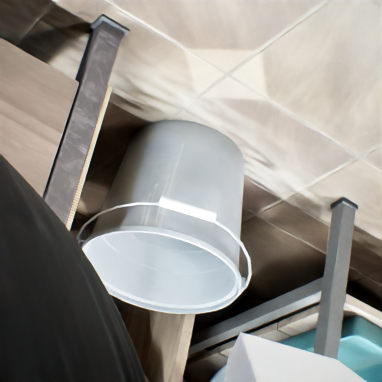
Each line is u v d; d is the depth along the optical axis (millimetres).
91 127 1441
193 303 1763
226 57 1563
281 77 1579
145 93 1677
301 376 84
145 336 1959
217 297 1733
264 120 1678
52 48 1623
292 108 1638
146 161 1670
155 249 1822
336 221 1805
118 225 1591
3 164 75
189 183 1630
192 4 1479
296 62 1543
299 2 1433
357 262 2003
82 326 72
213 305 1742
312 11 1447
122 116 1743
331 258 1763
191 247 1822
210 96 1652
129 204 1579
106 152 1844
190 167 1652
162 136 1699
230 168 1702
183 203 1565
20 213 71
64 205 1363
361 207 1838
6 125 1358
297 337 1855
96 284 82
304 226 1928
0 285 62
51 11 1548
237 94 1635
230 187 1683
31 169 1355
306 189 1823
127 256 1792
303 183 1809
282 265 2067
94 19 1546
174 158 1660
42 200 83
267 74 1579
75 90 1451
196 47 1557
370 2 1406
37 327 64
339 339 1681
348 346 1865
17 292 64
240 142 1742
